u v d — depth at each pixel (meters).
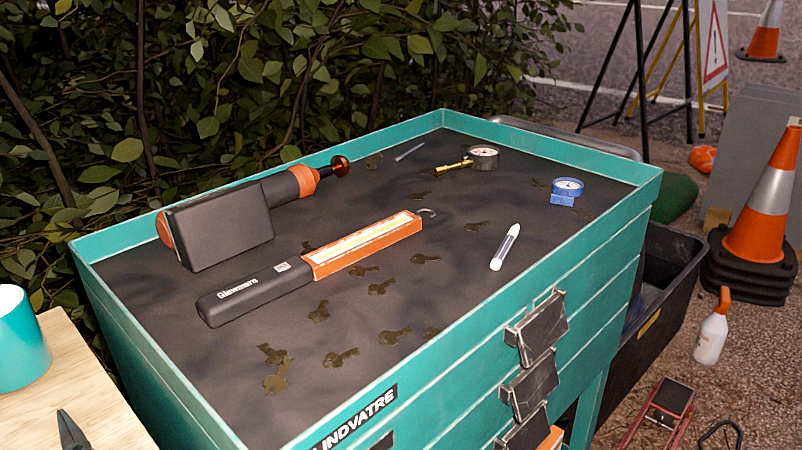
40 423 0.548
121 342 0.646
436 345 0.505
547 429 0.752
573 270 0.689
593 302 0.790
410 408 0.512
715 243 2.034
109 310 0.618
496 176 0.901
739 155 2.225
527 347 0.606
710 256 2.036
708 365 1.694
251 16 1.345
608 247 0.754
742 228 1.941
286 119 1.964
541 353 0.623
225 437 0.424
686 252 1.764
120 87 1.538
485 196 0.839
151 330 0.581
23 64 5.294
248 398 0.496
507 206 0.808
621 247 0.795
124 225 0.714
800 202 2.144
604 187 0.856
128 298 0.632
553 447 1.074
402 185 0.880
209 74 2.182
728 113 2.183
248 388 0.506
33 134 1.104
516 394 0.647
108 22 1.888
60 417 0.542
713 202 2.384
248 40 1.984
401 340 0.559
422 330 0.572
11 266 1.179
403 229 0.727
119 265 0.694
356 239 0.703
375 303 0.613
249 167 1.499
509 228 0.752
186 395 0.474
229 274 0.671
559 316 0.647
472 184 0.877
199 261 0.652
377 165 0.953
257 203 0.697
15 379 0.580
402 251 0.707
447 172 0.900
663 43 3.345
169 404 0.561
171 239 0.683
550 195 0.836
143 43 1.246
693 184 2.609
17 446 0.524
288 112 1.984
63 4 0.979
